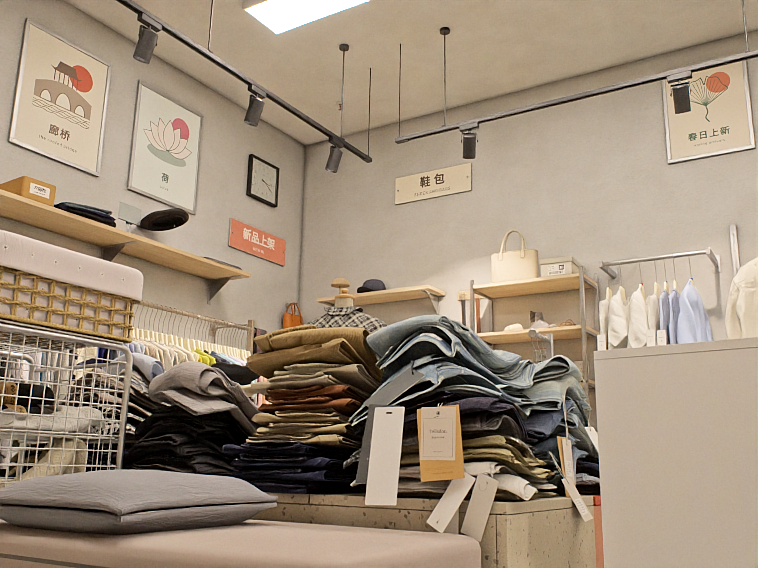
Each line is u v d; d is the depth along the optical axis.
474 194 5.069
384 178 5.502
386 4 4.141
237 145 5.281
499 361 1.635
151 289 4.472
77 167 4.099
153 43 3.180
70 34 4.174
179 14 4.272
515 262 4.587
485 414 1.374
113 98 4.384
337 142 4.351
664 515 1.189
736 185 4.186
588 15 4.204
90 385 1.997
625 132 4.595
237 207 5.210
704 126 4.341
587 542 1.621
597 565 1.670
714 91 4.353
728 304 3.751
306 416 1.615
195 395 1.804
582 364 4.430
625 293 4.388
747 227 4.109
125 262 4.329
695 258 4.220
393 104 5.280
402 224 5.331
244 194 5.289
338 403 1.581
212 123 5.085
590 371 4.400
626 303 4.140
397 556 1.003
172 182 4.702
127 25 4.390
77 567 1.073
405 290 4.916
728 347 1.176
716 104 4.331
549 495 1.562
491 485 1.283
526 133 4.957
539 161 4.863
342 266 5.537
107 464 1.730
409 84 5.000
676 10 4.142
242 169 5.299
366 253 5.445
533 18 4.242
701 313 3.891
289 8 4.130
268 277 5.415
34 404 1.849
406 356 1.597
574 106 4.813
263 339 1.732
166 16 4.294
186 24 4.368
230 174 5.185
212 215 4.988
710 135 4.312
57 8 4.119
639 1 4.070
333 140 4.317
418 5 4.144
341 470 1.595
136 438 1.981
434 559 1.079
